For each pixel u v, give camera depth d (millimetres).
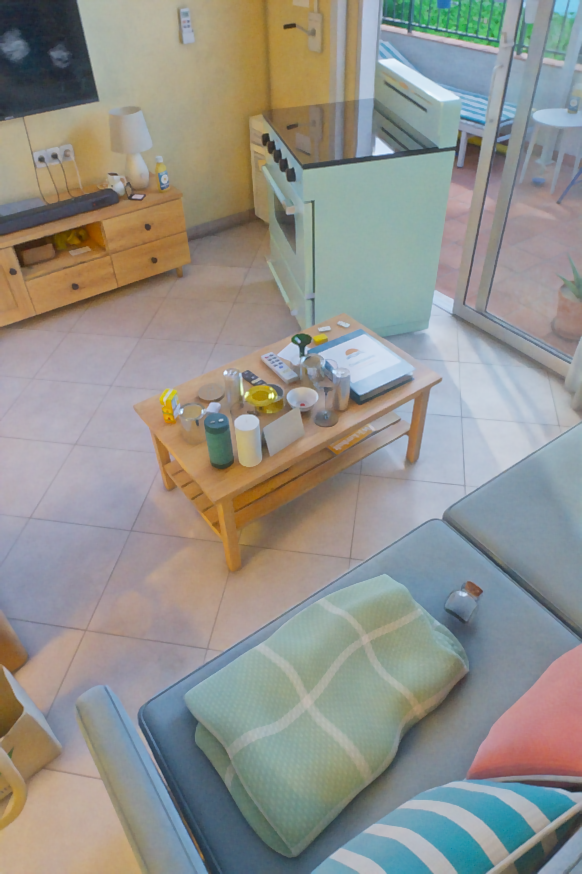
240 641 1443
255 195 3924
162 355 3012
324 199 2493
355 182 2477
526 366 2855
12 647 1770
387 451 2472
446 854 780
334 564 2082
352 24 2928
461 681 1341
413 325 3050
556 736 942
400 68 2747
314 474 2187
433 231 2718
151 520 2248
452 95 2408
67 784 1604
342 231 2609
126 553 2143
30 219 2936
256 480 1822
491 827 794
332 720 1239
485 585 1519
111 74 3133
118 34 3051
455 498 2279
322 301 2822
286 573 2061
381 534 2168
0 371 2957
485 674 1353
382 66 2818
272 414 2024
